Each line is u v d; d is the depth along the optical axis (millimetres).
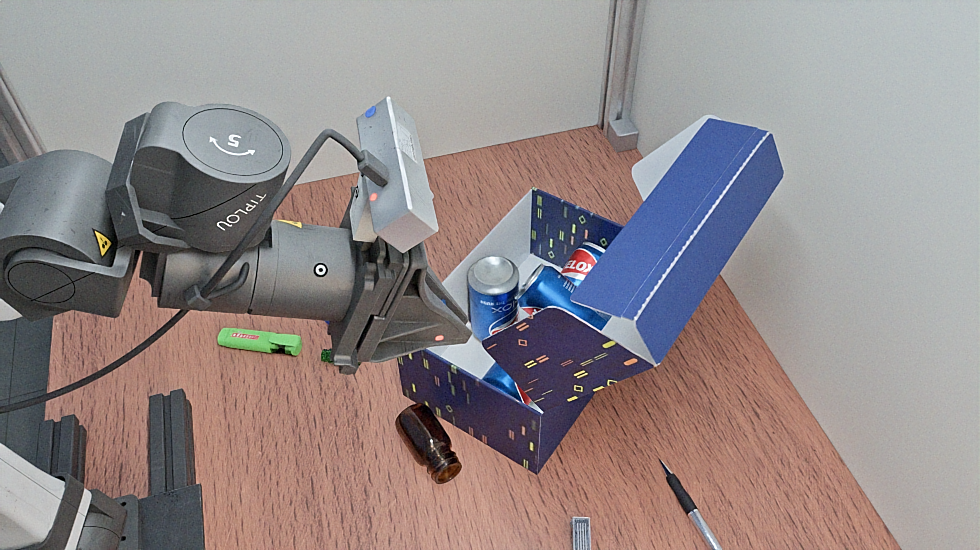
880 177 777
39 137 1103
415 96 1236
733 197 775
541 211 1106
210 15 1055
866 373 867
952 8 650
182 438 939
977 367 710
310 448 973
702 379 1029
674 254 713
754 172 803
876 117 764
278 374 1046
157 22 1042
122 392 1032
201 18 1055
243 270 443
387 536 897
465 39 1189
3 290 427
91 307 431
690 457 955
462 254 1183
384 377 1040
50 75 1052
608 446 967
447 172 1306
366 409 1008
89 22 1018
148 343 492
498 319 1018
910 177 738
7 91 1021
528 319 729
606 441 972
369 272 455
